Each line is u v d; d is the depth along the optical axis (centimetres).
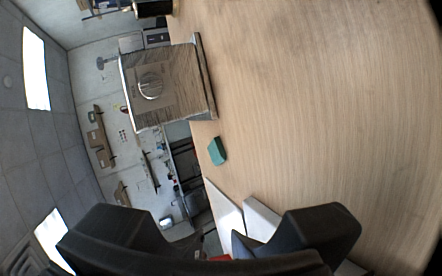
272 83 11.8
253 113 15.5
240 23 12.9
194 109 22.1
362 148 6.2
